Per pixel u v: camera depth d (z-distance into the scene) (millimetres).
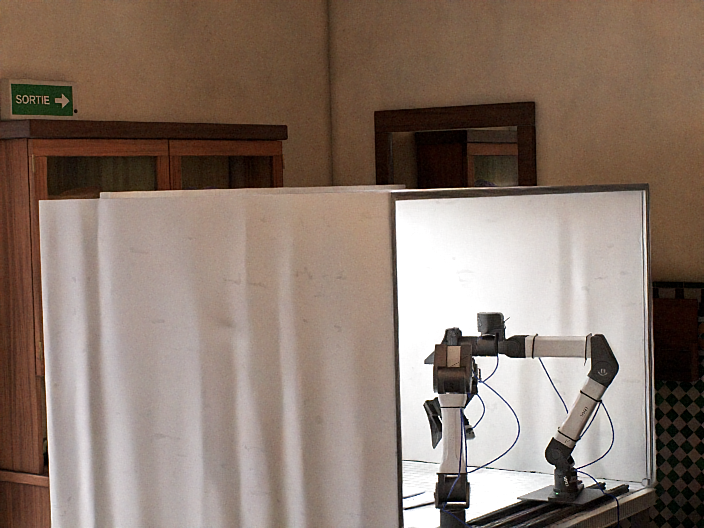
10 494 4448
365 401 3379
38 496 4376
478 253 4759
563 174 5213
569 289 4588
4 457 4455
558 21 5193
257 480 3564
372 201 3344
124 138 4626
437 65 5494
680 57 4936
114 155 4567
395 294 3349
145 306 3740
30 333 4359
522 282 4674
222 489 3625
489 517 3996
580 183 5177
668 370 4951
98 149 4515
